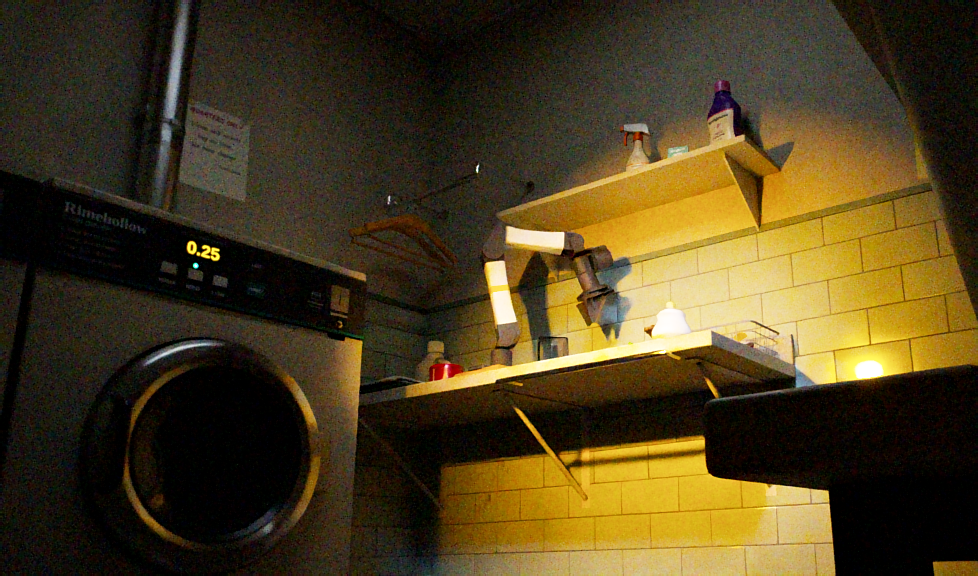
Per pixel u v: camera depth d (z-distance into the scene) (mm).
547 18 3153
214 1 2646
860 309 2234
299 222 2777
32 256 1444
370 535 2803
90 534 1424
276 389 1726
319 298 1886
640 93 2821
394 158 3189
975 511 250
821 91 2438
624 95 2859
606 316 2702
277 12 2843
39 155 2142
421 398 2429
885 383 216
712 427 241
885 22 386
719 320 2465
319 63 2960
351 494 1884
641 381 2277
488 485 2833
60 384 1424
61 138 2194
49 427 1399
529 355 2851
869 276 2237
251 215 2630
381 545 2834
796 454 225
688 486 2409
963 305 2085
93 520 1432
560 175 2949
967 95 336
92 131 2263
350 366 1940
